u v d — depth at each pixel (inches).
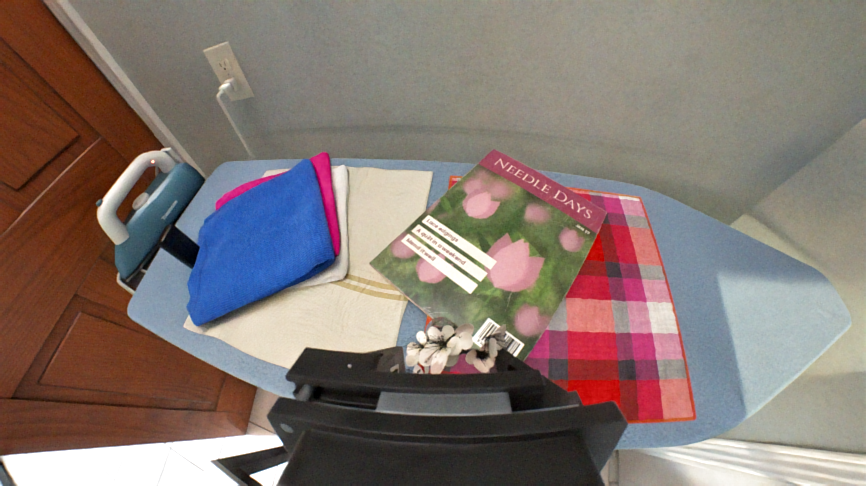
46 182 12.21
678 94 10.89
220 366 10.34
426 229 13.25
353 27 12.36
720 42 8.02
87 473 27.55
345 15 11.79
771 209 13.21
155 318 11.88
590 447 2.13
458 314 10.73
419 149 19.36
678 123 12.24
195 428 25.11
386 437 2.32
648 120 12.85
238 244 12.86
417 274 11.92
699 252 11.00
